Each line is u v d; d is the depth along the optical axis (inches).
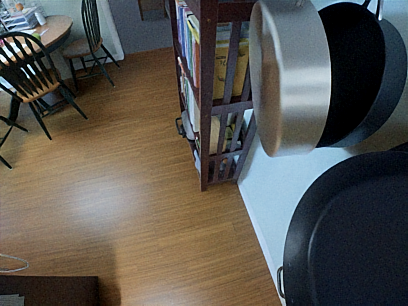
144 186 56.98
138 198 54.89
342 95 14.11
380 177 9.32
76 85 78.69
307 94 9.22
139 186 56.95
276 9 9.25
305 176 25.61
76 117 72.82
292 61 8.81
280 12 9.09
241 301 40.77
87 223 50.39
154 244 48.03
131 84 83.61
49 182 56.99
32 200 53.38
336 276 10.82
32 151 63.68
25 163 60.79
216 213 52.75
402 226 7.74
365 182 10.27
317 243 13.21
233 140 37.91
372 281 8.48
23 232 47.83
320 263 12.43
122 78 86.35
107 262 45.08
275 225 38.22
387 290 7.60
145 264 45.24
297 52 8.69
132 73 88.40
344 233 11.10
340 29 13.73
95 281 41.38
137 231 49.75
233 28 19.16
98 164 60.95
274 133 11.80
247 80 25.93
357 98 12.76
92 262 44.85
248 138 38.36
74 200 53.97
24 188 55.51
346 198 11.54
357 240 10.06
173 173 59.44
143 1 132.31
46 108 65.62
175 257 46.37
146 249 47.27
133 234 49.29
